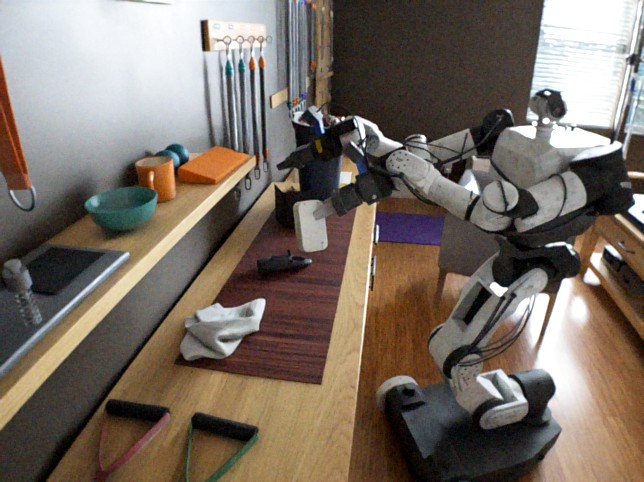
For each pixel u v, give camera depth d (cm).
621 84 347.3
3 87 45.7
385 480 153.6
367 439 171.0
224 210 144.7
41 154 61.1
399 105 388.9
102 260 56.0
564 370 205.4
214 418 73.1
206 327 95.3
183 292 117.1
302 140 149.9
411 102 385.9
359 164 106.1
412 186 109.2
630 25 327.8
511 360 213.6
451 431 154.8
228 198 147.7
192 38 108.0
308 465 68.0
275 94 193.8
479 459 143.0
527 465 144.5
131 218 63.6
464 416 161.2
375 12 355.4
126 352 89.6
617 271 258.5
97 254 57.2
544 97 99.7
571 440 166.4
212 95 125.5
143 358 90.5
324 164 154.2
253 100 149.6
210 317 101.8
